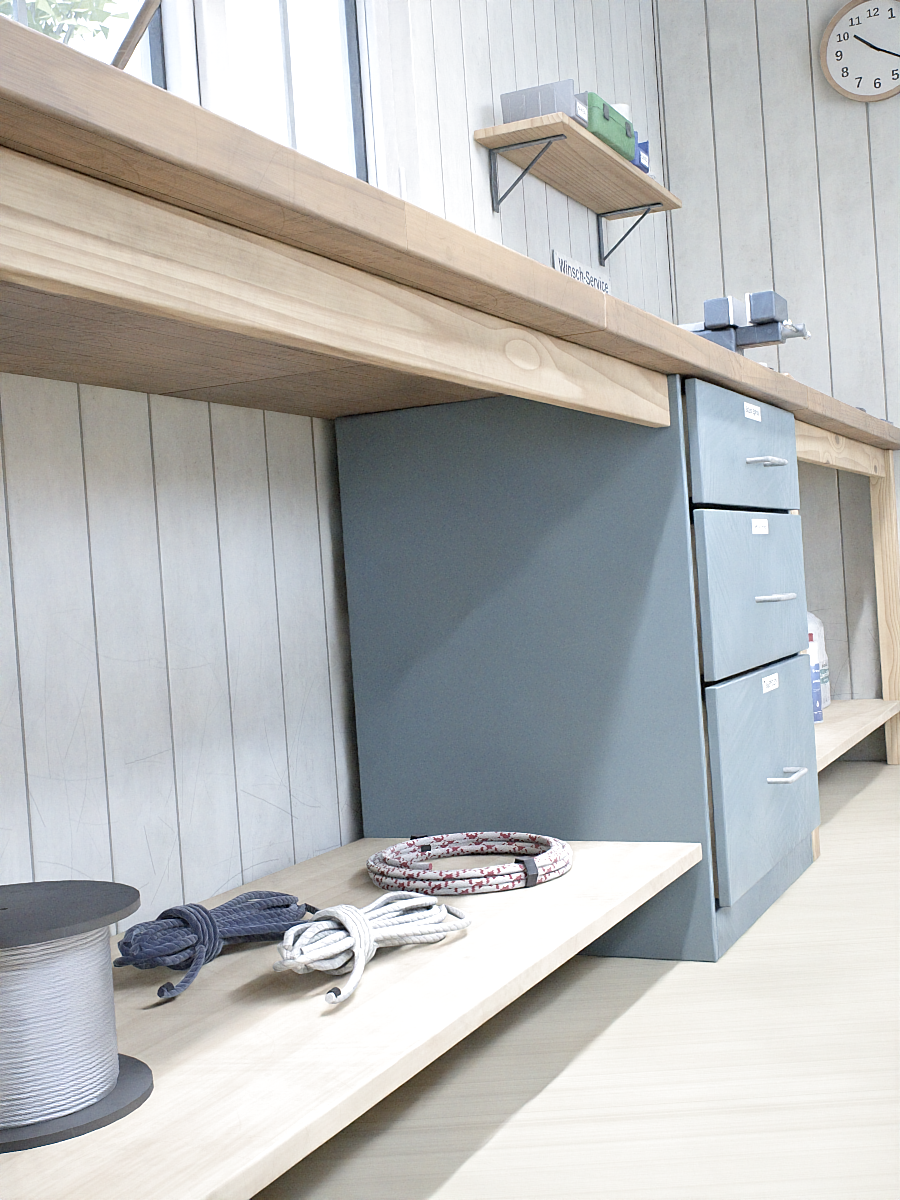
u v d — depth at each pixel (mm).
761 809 2307
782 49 4082
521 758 2220
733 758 2168
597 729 2166
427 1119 1566
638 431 2120
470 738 2256
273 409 2189
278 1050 1279
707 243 4196
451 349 1427
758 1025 1807
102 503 1845
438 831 2286
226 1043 1309
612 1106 1567
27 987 1113
